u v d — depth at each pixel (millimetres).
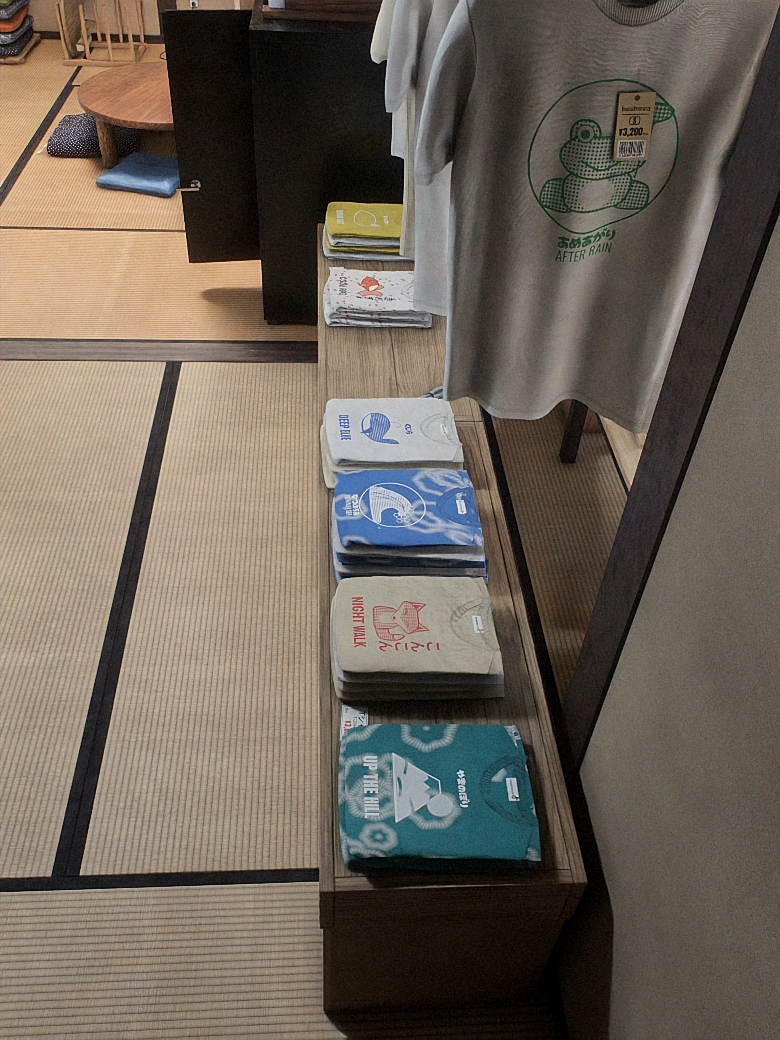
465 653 1530
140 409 2968
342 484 1800
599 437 2977
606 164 1201
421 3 1434
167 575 2422
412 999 1623
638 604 1227
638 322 1357
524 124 1173
